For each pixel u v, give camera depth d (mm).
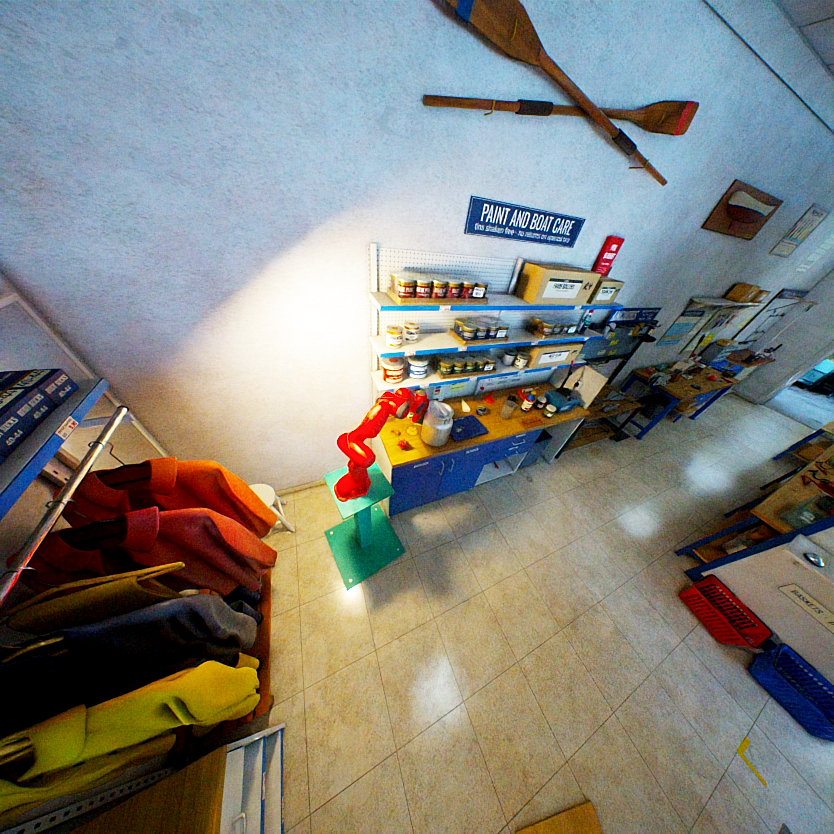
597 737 1498
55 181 849
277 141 982
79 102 777
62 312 1052
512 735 1460
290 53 868
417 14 919
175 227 1023
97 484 845
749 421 4687
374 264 1376
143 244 1018
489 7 922
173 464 925
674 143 1645
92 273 1015
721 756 1506
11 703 586
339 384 1832
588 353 2875
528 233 1645
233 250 1137
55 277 984
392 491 1530
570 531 2494
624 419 3756
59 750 472
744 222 2436
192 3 748
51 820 741
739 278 3182
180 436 1610
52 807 775
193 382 1431
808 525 1659
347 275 1387
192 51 796
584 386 2555
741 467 3621
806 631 1746
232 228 1090
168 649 778
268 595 1715
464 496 2635
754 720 1643
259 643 1534
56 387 703
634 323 2801
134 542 763
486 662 1683
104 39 732
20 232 886
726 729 1595
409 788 1283
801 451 3674
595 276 1794
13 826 690
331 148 1052
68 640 555
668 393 3382
